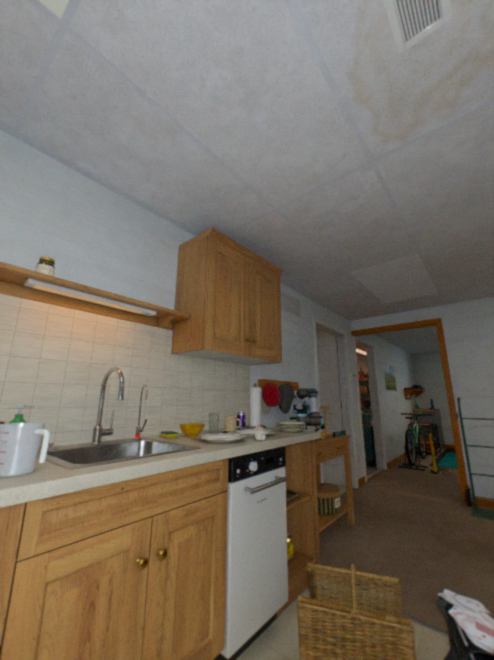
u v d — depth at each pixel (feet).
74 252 4.852
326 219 6.424
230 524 4.103
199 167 4.996
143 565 3.012
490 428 10.525
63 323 4.538
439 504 10.354
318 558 5.787
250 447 4.517
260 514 4.603
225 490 4.162
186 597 3.450
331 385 13.647
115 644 2.820
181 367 6.156
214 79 3.618
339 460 12.716
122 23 3.081
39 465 3.055
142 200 5.835
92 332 4.856
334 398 13.386
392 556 6.909
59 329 4.483
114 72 3.538
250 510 4.443
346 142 4.497
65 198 4.869
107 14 3.010
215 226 6.705
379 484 12.758
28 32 3.160
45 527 2.536
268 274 7.409
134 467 3.067
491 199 5.760
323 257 8.146
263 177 5.215
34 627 2.368
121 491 3.056
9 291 4.042
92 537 2.785
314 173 5.117
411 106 3.939
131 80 3.633
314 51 3.315
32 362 4.154
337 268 8.827
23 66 3.484
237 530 4.178
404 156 4.750
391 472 14.866
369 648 3.573
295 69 3.504
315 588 4.786
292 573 5.289
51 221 4.650
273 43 3.249
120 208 5.635
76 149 4.645
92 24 3.091
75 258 4.850
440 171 5.059
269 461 4.950
